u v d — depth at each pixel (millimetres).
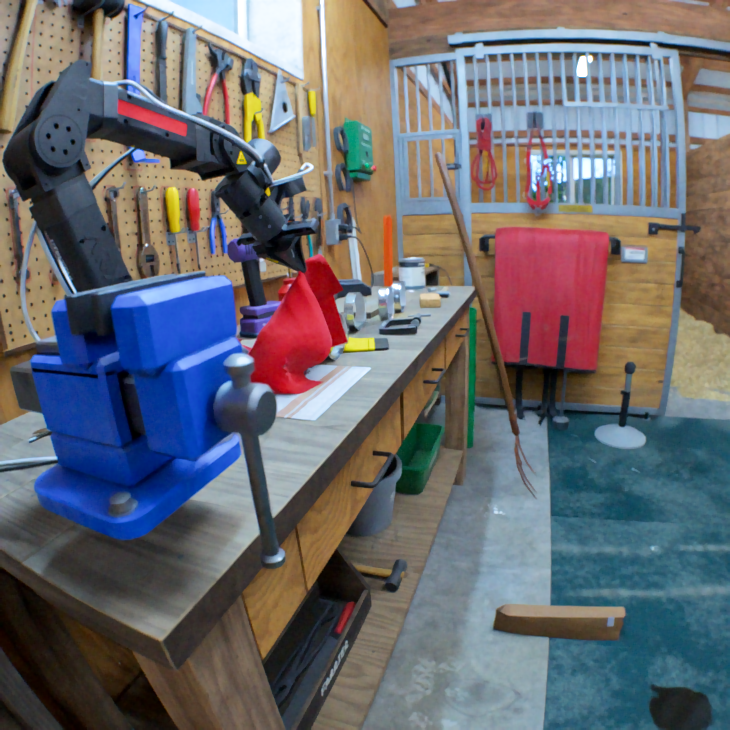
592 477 2013
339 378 762
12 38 491
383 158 2461
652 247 2282
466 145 2439
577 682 1006
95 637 794
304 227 634
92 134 396
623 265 2371
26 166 327
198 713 360
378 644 1011
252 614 413
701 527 1539
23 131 315
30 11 483
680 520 1608
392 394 736
